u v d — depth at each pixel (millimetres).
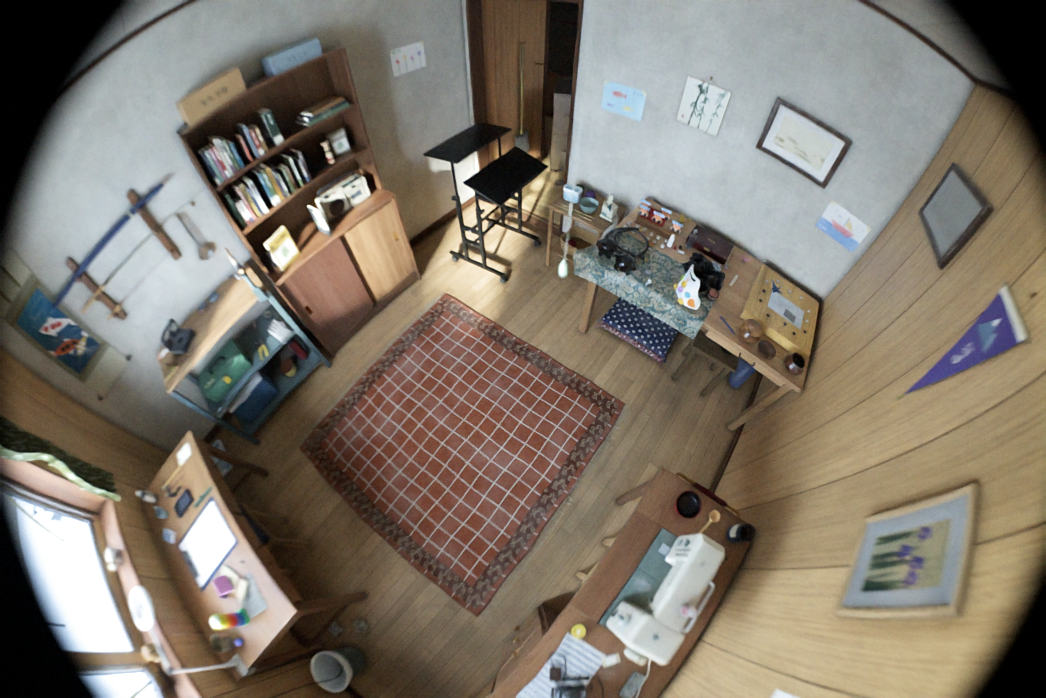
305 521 1780
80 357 818
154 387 1380
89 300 796
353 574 1658
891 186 1016
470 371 2323
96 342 903
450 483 1961
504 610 1623
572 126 2067
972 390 407
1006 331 313
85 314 794
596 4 1269
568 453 2072
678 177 1901
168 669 431
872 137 936
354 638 1464
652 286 1740
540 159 3659
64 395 741
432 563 1728
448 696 1344
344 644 1436
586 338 2481
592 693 860
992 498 246
